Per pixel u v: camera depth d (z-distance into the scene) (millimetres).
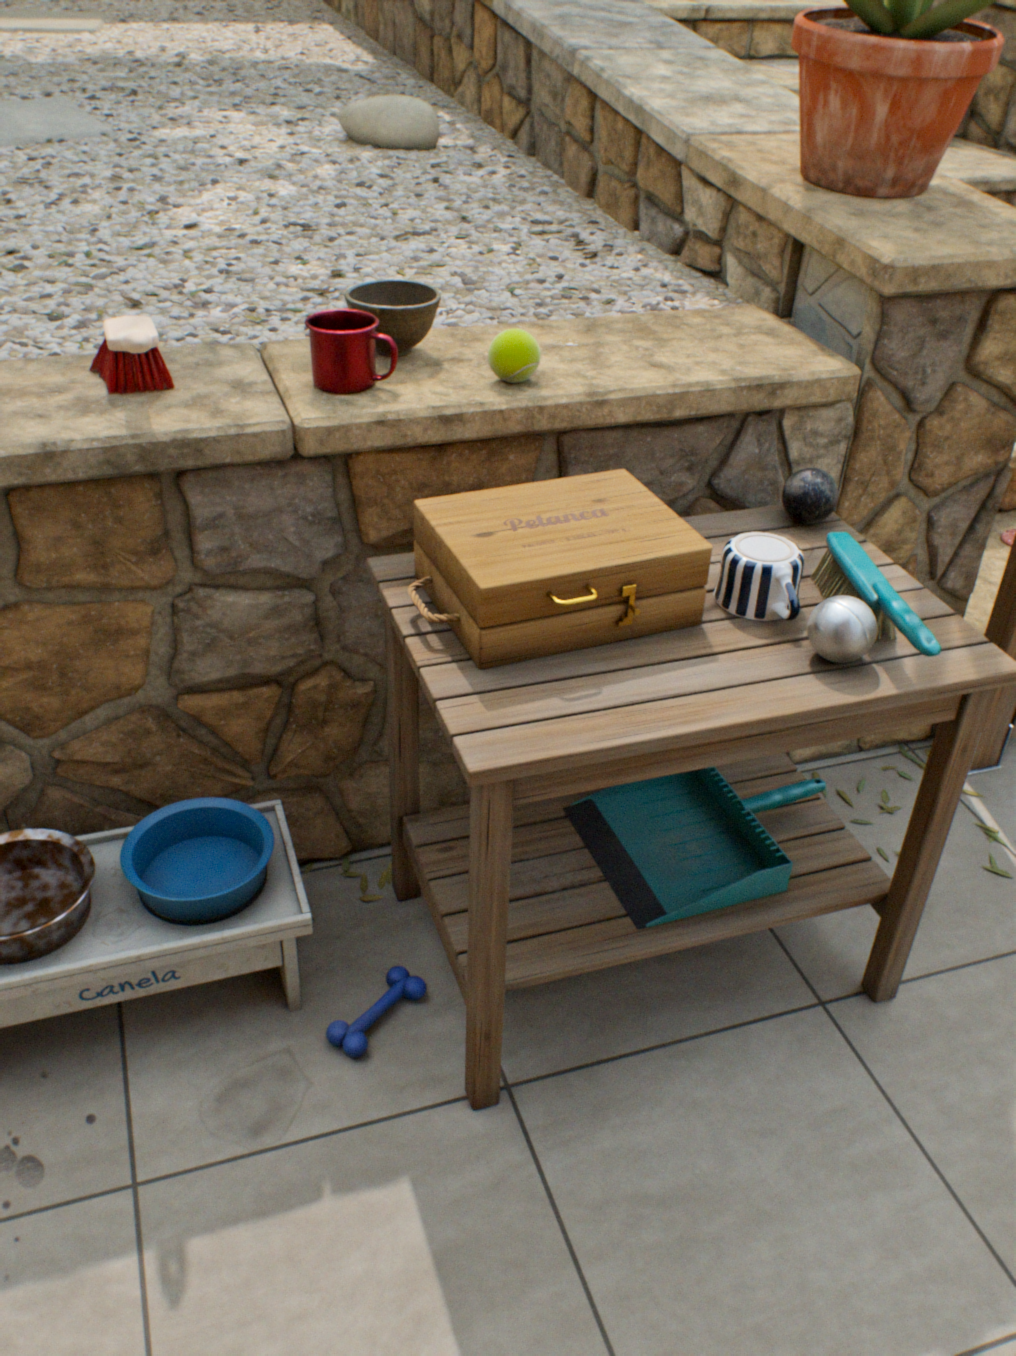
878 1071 1519
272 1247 1301
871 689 1259
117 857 1561
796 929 1719
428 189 2450
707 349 1632
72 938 1442
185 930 1459
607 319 1726
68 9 4084
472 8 2933
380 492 1484
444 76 3217
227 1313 1240
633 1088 1486
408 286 1586
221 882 1522
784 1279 1290
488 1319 1244
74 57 3412
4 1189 1347
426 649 1296
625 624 1303
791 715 1222
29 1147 1391
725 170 1868
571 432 1532
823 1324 1251
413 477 1484
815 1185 1384
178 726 1593
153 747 1583
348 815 1776
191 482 1394
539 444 1521
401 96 2678
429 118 2677
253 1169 1377
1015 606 1857
